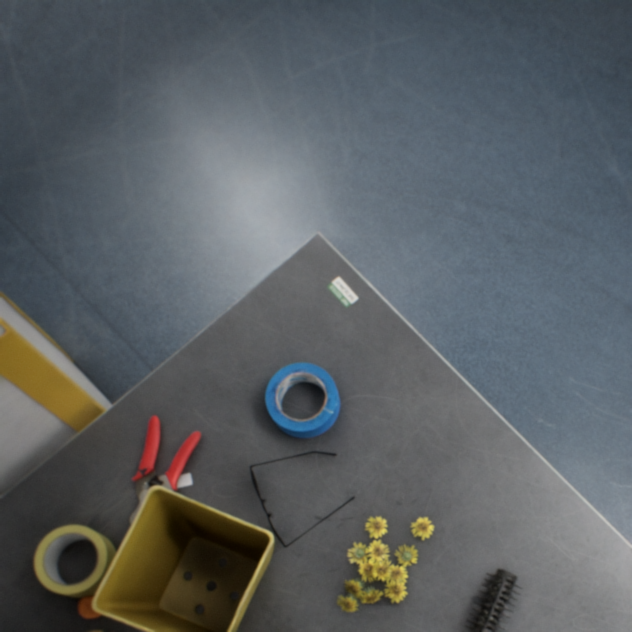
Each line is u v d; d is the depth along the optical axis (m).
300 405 1.545
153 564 1.427
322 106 2.603
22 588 1.483
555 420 2.427
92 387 2.172
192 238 2.525
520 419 2.427
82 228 2.529
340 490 1.516
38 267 2.506
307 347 1.565
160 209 2.541
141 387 1.550
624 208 2.546
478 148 2.580
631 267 2.512
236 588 1.481
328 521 1.506
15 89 2.606
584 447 2.412
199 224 2.533
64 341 2.465
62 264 2.508
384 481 1.519
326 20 2.654
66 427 1.602
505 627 1.472
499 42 2.642
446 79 2.621
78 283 2.498
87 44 2.634
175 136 2.583
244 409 1.543
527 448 1.531
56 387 1.483
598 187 2.558
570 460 2.405
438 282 2.503
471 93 2.612
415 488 1.517
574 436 2.418
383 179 2.562
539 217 2.540
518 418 2.428
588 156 2.576
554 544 1.499
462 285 2.501
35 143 2.575
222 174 2.562
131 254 2.515
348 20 2.654
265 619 1.474
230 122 2.592
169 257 2.514
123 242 2.521
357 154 2.576
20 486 1.516
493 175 2.565
